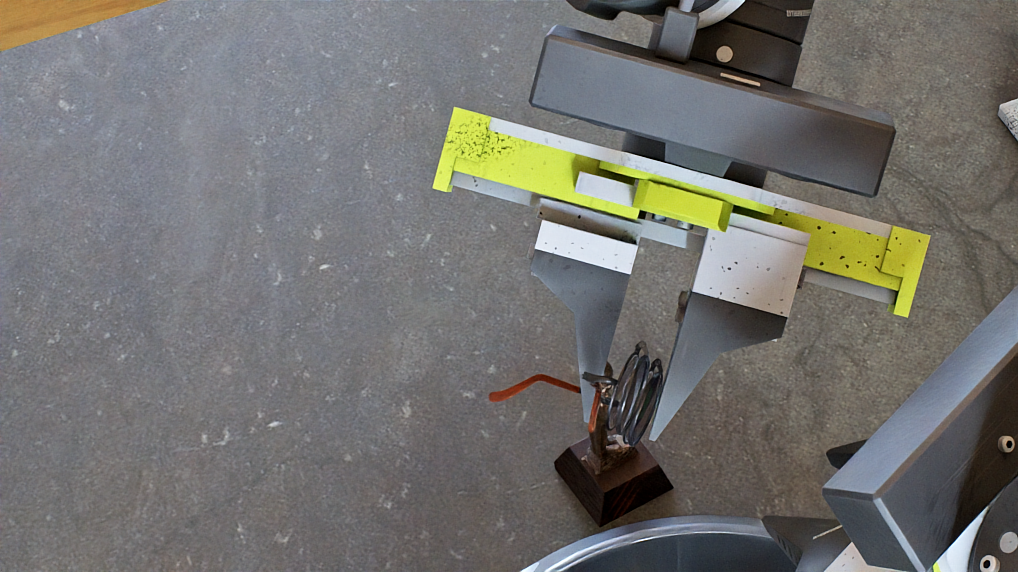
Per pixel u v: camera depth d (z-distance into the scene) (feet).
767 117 2.523
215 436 3.933
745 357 4.037
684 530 3.600
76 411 3.965
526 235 4.211
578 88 2.538
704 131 2.534
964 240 4.204
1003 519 2.050
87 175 4.303
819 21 4.556
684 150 2.672
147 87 4.444
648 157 2.763
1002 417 2.135
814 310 4.103
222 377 4.011
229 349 4.049
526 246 4.195
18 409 3.968
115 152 4.339
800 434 3.935
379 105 4.414
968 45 4.514
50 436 3.933
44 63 4.484
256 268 4.163
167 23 4.553
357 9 4.577
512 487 3.867
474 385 4.000
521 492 3.861
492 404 3.974
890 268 2.790
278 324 4.083
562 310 4.103
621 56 2.526
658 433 2.836
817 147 2.525
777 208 2.800
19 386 3.999
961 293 4.127
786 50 2.761
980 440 2.122
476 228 4.222
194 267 4.165
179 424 3.948
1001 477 2.135
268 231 4.218
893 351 4.046
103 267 4.165
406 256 4.181
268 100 4.422
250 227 4.224
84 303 4.113
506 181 2.816
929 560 2.090
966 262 4.171
